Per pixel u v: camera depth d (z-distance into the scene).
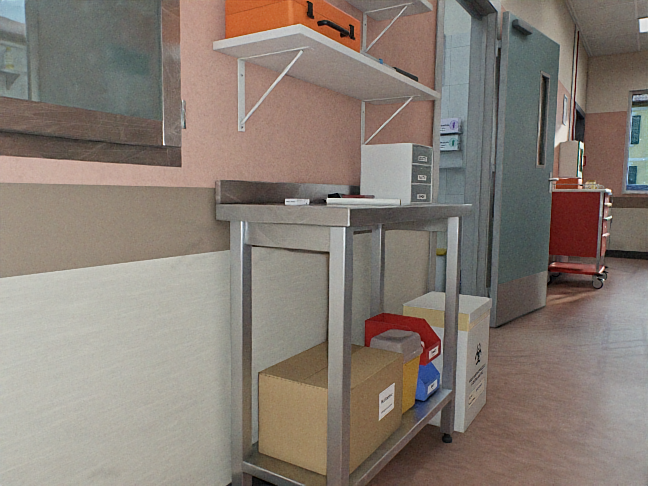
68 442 0.970
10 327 0.868
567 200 4.989
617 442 1.842
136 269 1.075
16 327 0.876
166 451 1.176
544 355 2.842
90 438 1.009
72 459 0.979
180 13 1.134
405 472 1.625
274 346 1.499
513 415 2.058
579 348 2.982
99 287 1.005
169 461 1.185
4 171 0.846
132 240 1.063
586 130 7.706
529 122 3.576
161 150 1.105
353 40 1.325
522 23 3.266
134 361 1.086
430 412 1.615
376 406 1.354
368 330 1.782
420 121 2.330
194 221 1.205
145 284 1.097
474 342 1.953
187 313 1.204
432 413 1.630
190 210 1.192
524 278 3.718
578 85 6.863
